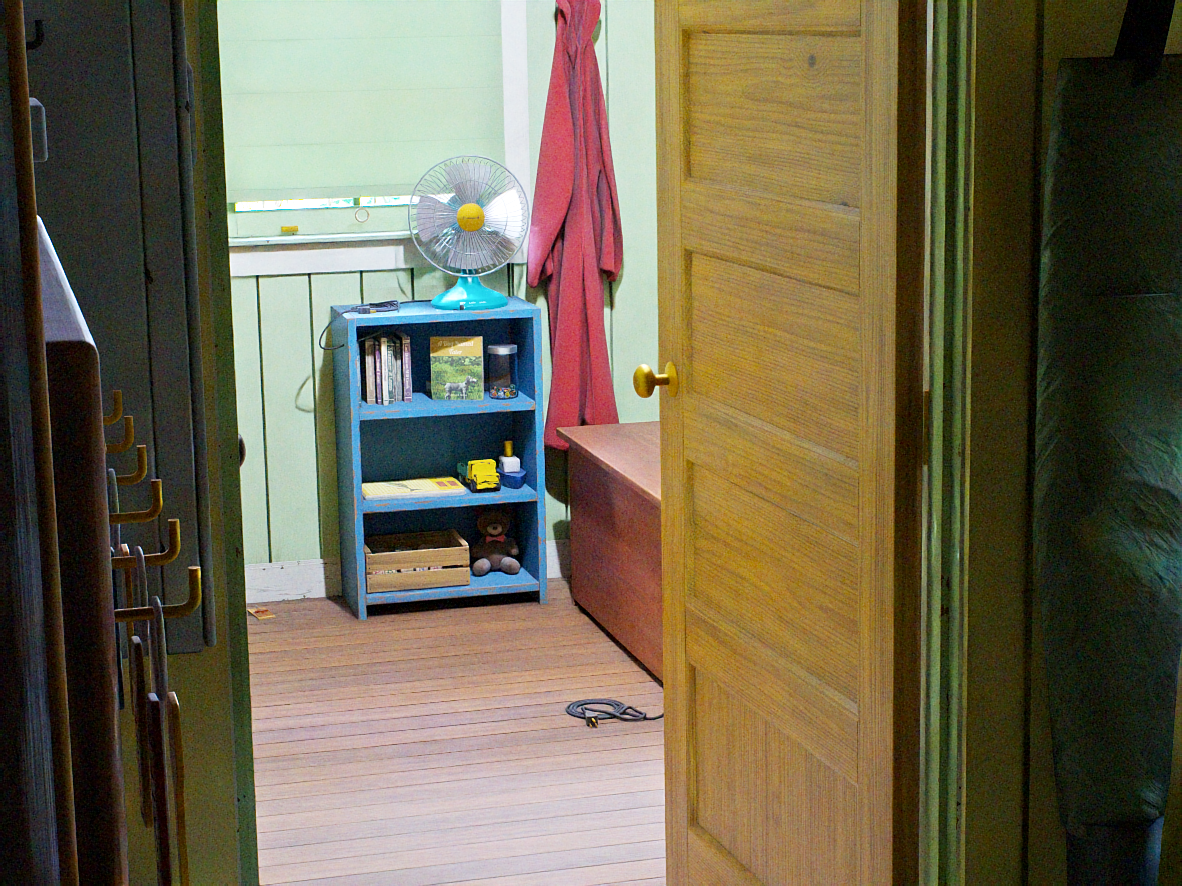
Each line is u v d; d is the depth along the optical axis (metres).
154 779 0.596
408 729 5.036
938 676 2.926
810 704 3.262
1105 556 2.775
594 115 6.049
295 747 4.929
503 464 6.085
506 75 6.042
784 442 3.281
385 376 5.917
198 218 2.538
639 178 6.200
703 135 3.523
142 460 0.753
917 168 2.874
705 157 3.522
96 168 1.344
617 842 4.337
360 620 5.936
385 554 5.951
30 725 0.313
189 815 2.658
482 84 6.016
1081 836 2.874
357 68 5.925
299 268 5.993
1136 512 2.767
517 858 4.266
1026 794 2.960
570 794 4.604
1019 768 2.927
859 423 3.029
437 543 6.191
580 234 6.009
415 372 6.127
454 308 5.901
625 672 5.434
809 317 3.190
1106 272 2.708
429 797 4.603
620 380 6.289
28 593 0.310
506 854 4.287
